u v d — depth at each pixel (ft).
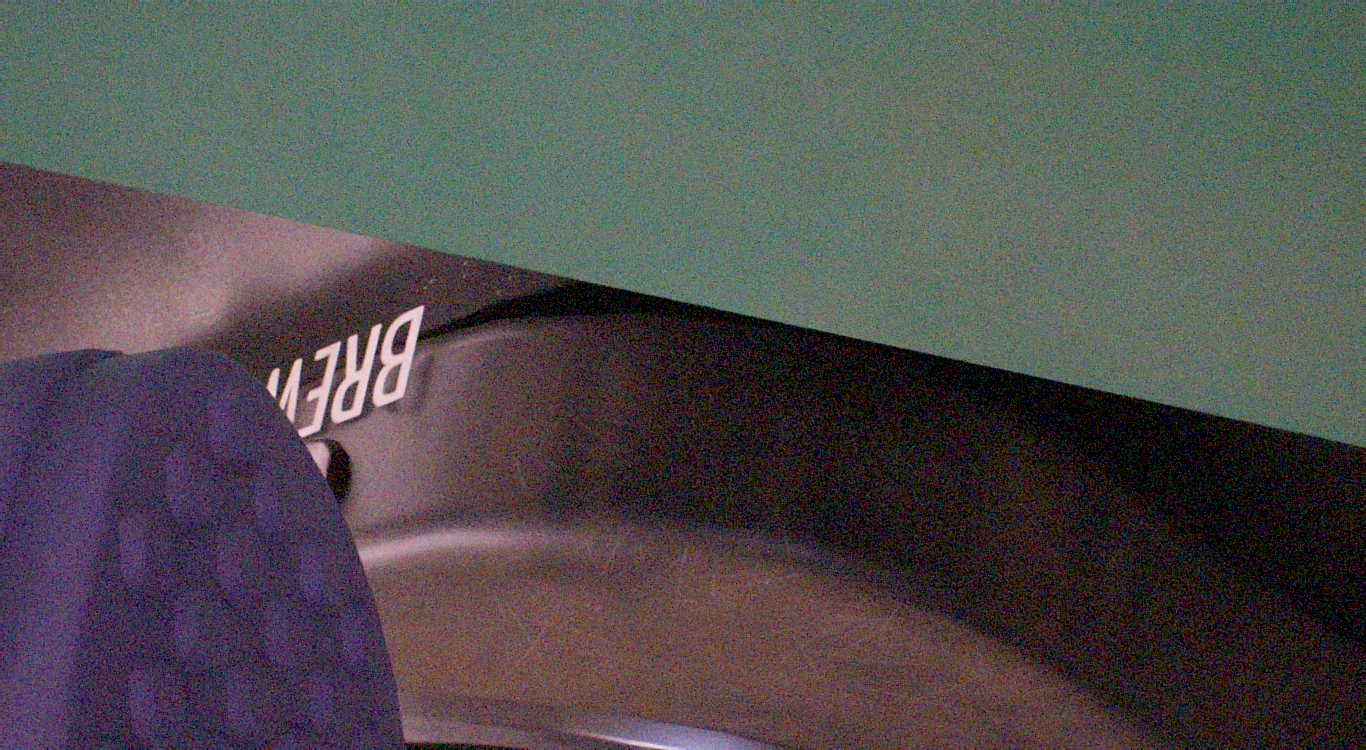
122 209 0.882
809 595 0.809
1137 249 0.575
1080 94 0.528
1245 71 0.513
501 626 0.862
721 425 0.818
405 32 0.544
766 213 0.585
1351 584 0.993
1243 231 0.562
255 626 0.287
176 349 0.281
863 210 0.578
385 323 0.925
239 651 0.282
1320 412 0.624
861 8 0.515
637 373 0.827
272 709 0.282
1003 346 0.620
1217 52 0.509
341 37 0.549
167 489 0.270
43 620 0.245
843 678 0.858
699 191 0.581
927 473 0.827
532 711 0.915
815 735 0.905
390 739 0.325
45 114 0.591
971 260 0.589
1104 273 0.585
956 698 0.859
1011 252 0.584
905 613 0.814
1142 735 0.873
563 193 0.590
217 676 0.275
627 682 0.888
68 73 0.575
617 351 0.833
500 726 0.914
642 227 0.598
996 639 0.826
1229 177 0.545
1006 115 0.539
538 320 0.855
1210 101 0.523
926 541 0.816
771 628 0.831
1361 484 0.923
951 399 0.843
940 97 0.537
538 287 0.888
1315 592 1.003
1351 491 0.928
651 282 0.618
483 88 0.558
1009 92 0.532
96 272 0.923
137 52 0.564
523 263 0.619
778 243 0.595
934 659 0.834
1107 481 0.884
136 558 0.256
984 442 0.844
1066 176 0.555
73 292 0.939
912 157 0.557
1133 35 0.509
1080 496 0.866
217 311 0.935
